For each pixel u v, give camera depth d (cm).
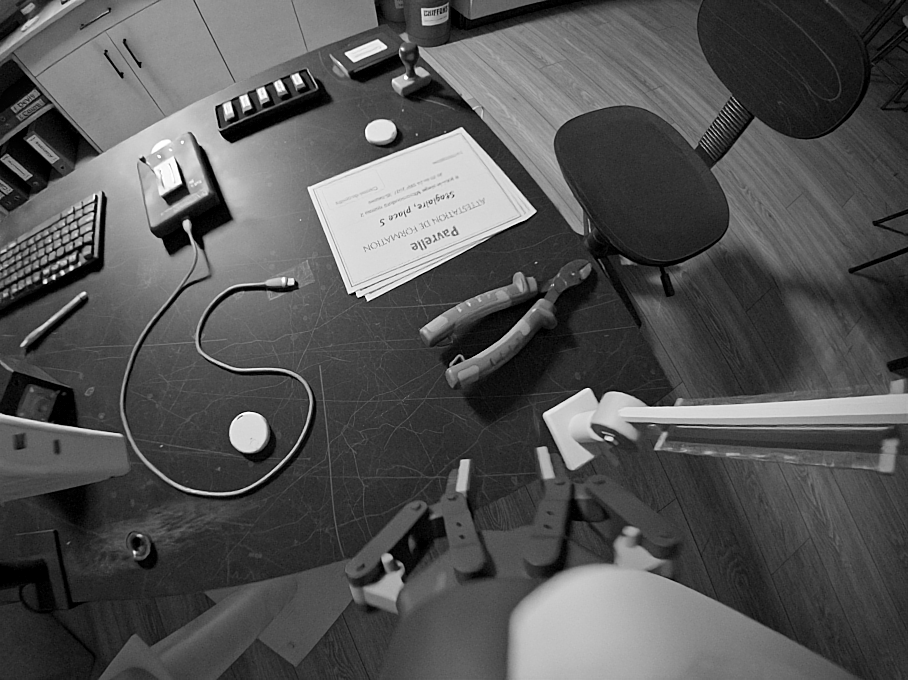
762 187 95.4
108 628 80.8
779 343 72.9
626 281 98.4
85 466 19.8
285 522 29.9
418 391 33.0
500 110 139.3
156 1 124.2
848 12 119.4
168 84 156.5
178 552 30.0
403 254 39.4
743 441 10.9
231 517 30.9
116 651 76.6
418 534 15.9
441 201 41.2
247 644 51.0
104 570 29.8
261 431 33.6
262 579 27.6
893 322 55.9
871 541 35.5
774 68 37.7
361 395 34.0
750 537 53.4
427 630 7.3
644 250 58.3
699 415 12.9
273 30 153.1
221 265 44.2
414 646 7.0
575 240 35.6
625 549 9.4
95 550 31.0
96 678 71.6
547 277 34.7
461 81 151.2
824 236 78.7
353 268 39.9
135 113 161.5
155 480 33.9
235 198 48.4
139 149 59.0
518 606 6.7
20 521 33.8
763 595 44.2
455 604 7.7
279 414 34.8
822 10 25.7
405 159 44.9
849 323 64.0
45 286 49.4
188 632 44.3
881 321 58.3
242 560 28.8
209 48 149.8
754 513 56.0
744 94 46.1
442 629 7.0
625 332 30.2
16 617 72.3
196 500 32.3
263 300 40.8
